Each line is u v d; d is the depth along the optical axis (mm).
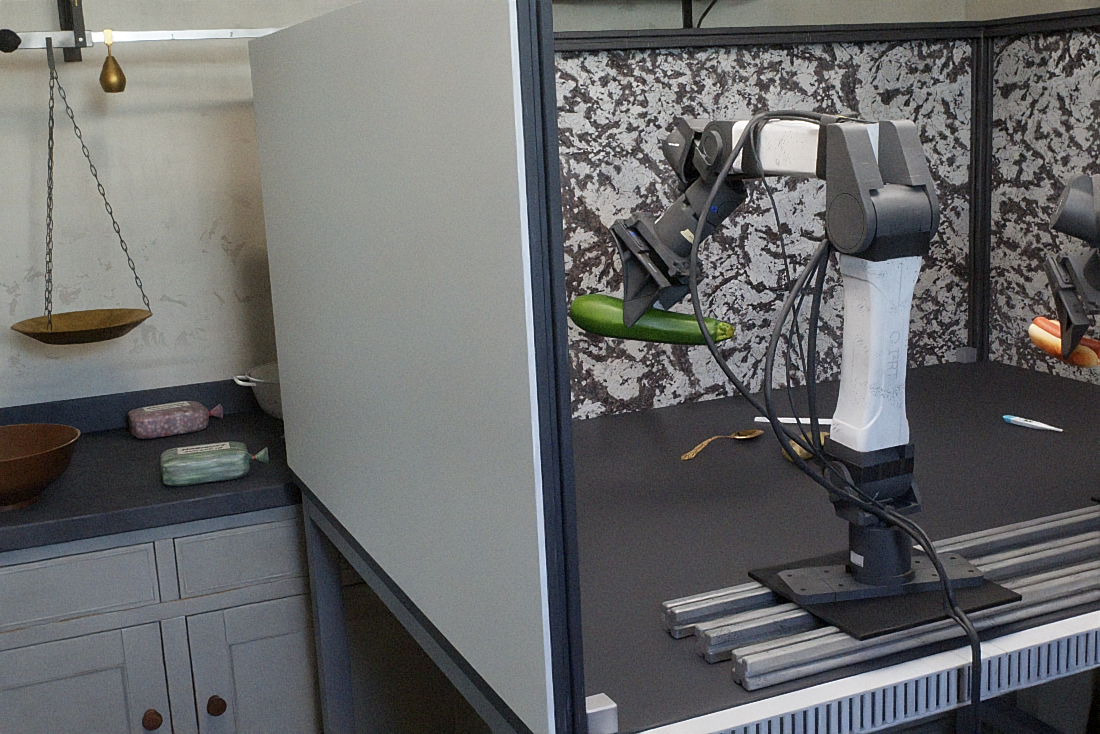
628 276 1523
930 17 3172
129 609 2075
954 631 1257
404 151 1245
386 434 1440
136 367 2570
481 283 1091
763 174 1355
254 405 2657
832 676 1191
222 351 2632
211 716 2157
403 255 1292
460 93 1080
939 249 2467
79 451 2393
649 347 2245
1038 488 1711
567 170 2128
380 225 1356
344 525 1695
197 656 2131
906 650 1238
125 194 2509
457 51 1074
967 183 2469
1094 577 1324
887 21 3125
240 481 2138
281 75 1708
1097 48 2184
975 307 2498
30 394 2501
